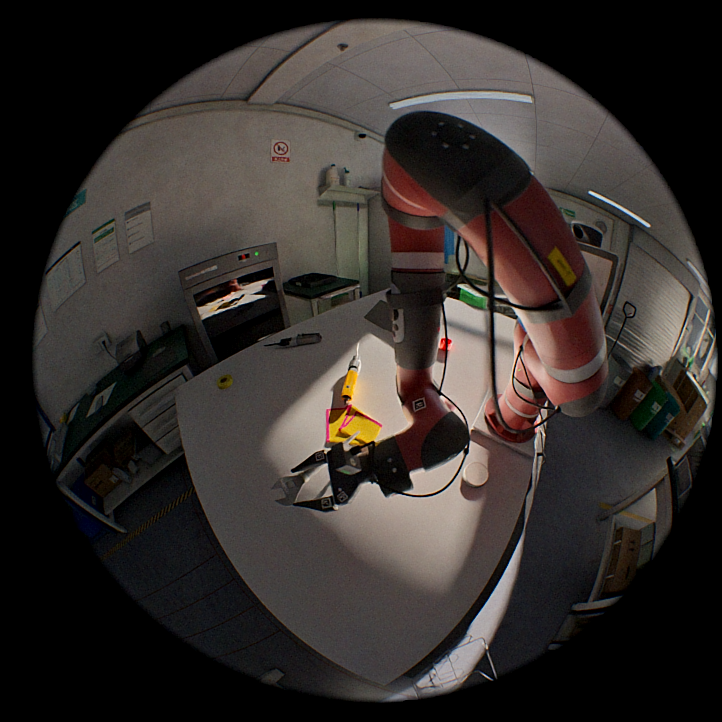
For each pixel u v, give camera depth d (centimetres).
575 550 40.2
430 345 34.6
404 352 36.0
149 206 45.5
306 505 28.9
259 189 107.2
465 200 10.4
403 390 40.9
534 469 41.5
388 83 49.0
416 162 10.0
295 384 72.2
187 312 107.5
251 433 53.3
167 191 51.0
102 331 47.0
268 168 100.7
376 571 26.0
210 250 103.5
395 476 28.0
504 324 118.5
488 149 7.3
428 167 9.9
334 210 165.8
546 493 82.2
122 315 60.5
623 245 120.1
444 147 8.2
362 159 159.4
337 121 104.9
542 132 53.6
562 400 21.8
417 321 31.6
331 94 61.1
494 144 7.1
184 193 63.0
